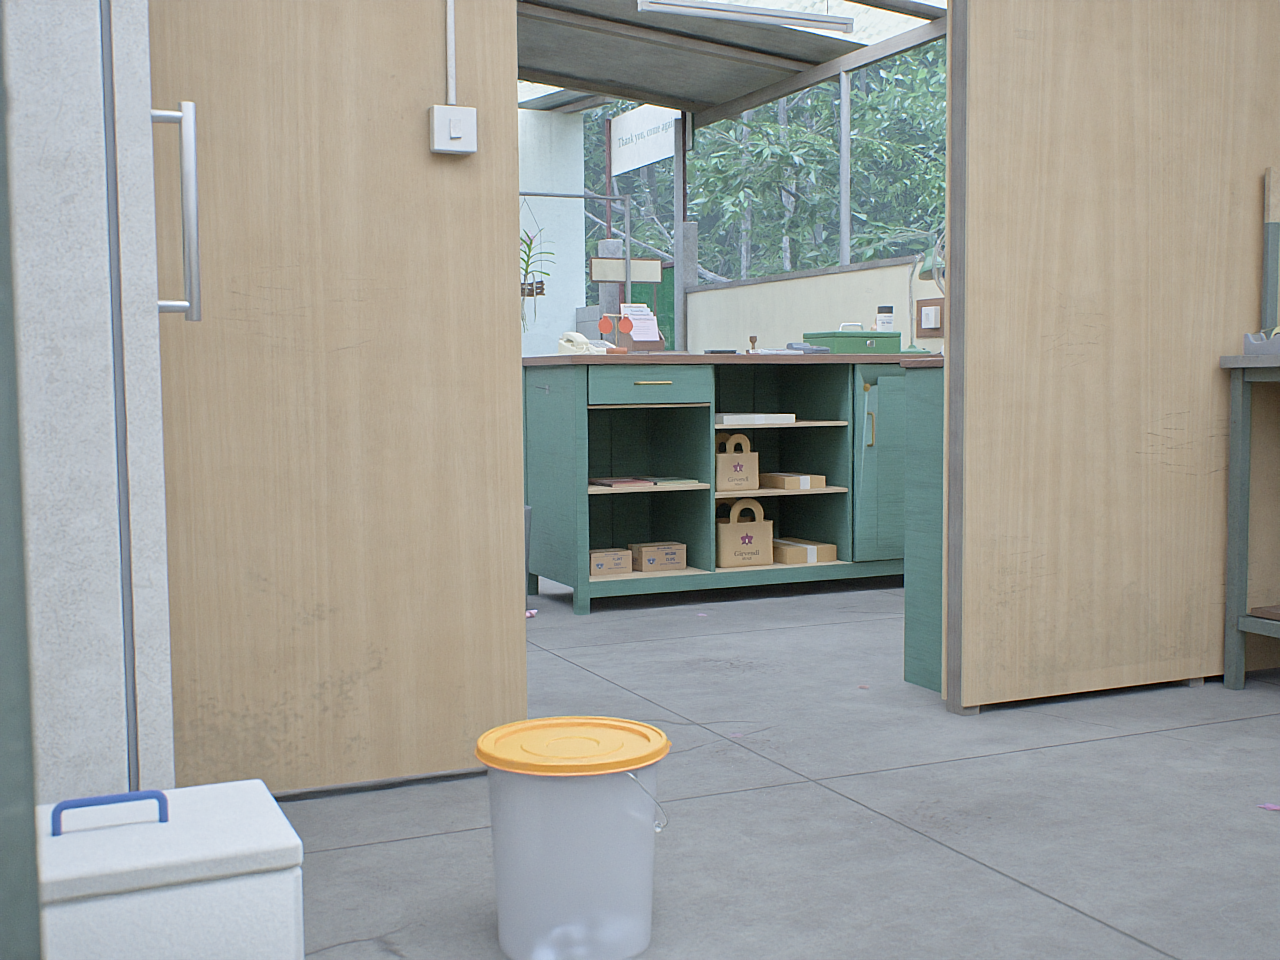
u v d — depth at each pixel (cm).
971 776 287.9
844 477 534.0
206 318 260.5
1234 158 360.7
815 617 480.7
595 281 756.2
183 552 261.6
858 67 646.0
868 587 548.3
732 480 521.6
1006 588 340.1
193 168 196.2
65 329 189.0
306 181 266.2
